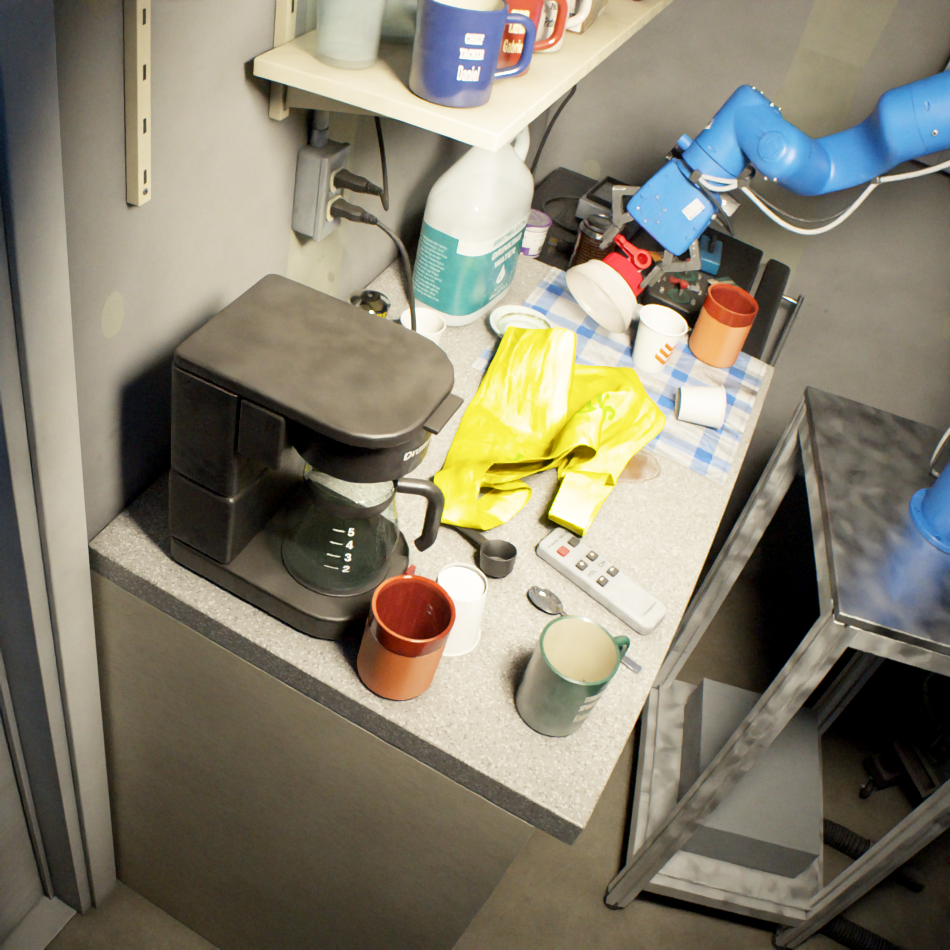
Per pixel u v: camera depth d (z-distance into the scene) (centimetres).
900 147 93.5
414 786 102.0
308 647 103.3
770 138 103.8
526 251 164.7
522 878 178.3
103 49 76.2
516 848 97.6
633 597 105.4
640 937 168.9
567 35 101.9
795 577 217.9
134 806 151.5
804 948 164.5
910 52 139.6
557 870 179.1
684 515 116.6
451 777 97.1
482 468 112.7
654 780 175.1
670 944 167.5
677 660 183.3
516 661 102.1
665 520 116.0
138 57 77.8
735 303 135.1
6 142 70.6
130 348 101.6
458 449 121.9
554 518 110.7
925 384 170.8
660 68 170.1
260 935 154.4
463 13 77.7
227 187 102.3
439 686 100.0
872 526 117.3
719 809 159.4
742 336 132.1
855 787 187.8
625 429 121.0
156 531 113.8
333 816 116.2
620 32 104.7
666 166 118.5
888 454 127.3
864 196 104.8
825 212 165.7
